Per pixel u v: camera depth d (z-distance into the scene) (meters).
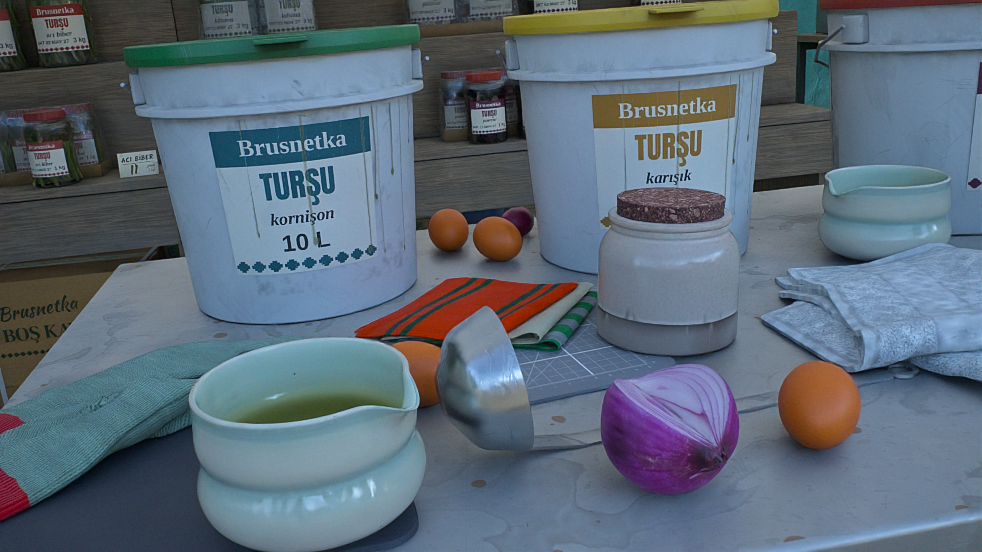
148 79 0.710
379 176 0.742
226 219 0.715
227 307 0.752
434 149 2.052
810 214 0.977
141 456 0.520
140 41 2.279
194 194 0.723
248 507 0.388
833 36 0.870
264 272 0.726
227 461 0.386
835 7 0.869
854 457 0.469
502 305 0.703
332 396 0.482
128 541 0.433
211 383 0.438
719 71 0.730
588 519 0.431
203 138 0.694
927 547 0.412
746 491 0.445
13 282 2.018
